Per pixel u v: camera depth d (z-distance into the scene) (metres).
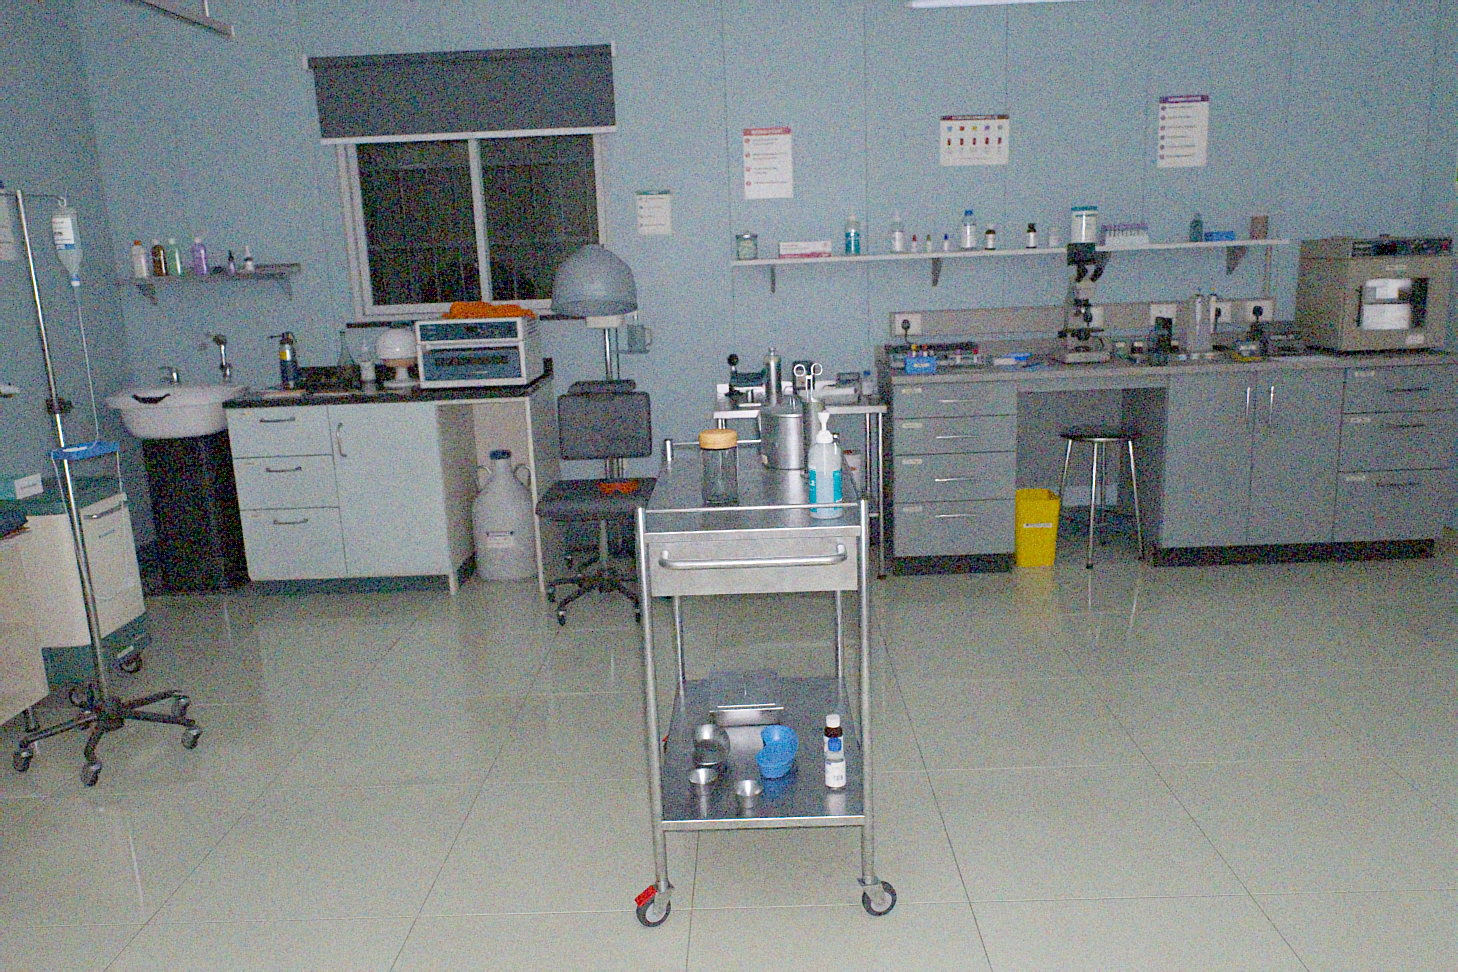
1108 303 4.909
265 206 4.888
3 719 3.260
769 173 4.822
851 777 2.437
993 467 4.489
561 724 3.337
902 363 4.633
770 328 4.971
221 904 2.474
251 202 4.885
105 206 4.892
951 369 4.508
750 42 4.712
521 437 5.076
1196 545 4.547
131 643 3.688
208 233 4.917
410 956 2.263
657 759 2.254
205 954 2.296
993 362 4.628
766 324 4.967
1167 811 2.704
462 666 3.838
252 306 4.984
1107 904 2.343
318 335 5.007
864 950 2.224
